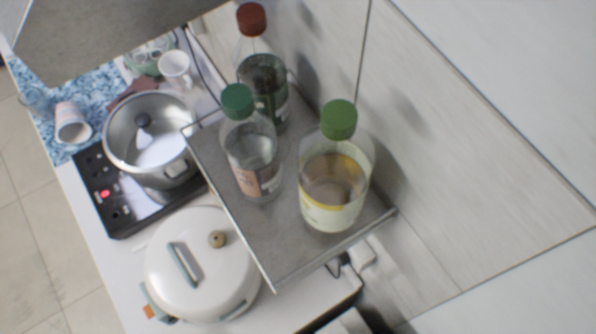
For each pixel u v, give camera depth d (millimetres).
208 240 962
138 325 1125
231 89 448
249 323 1114
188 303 936
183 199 1213
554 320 416
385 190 618
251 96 443
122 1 473
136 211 1187
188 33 1424
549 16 252
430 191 493
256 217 639
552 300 401
